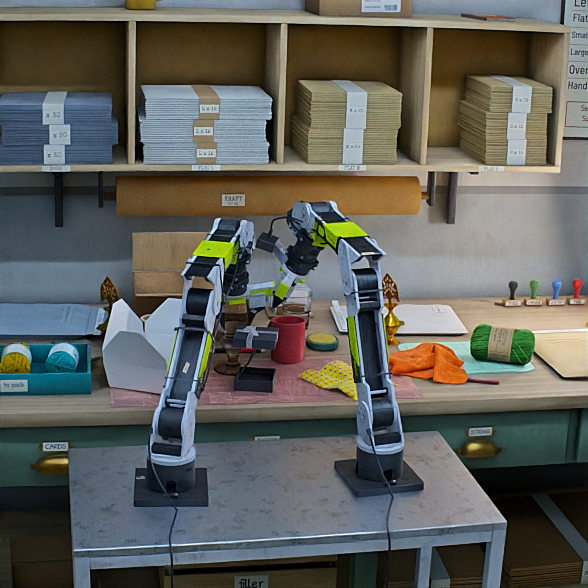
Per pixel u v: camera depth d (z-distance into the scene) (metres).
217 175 3.243
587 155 3.409
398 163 3.047
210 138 2.931
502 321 3.247
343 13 2.950
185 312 2.400
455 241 3.414
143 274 3.136
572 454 2.815
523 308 3.367
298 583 2.887
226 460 2.462
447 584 3.018
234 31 3.123
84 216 3.212
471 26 2.957
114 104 3.123
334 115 2.973
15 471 2.570
